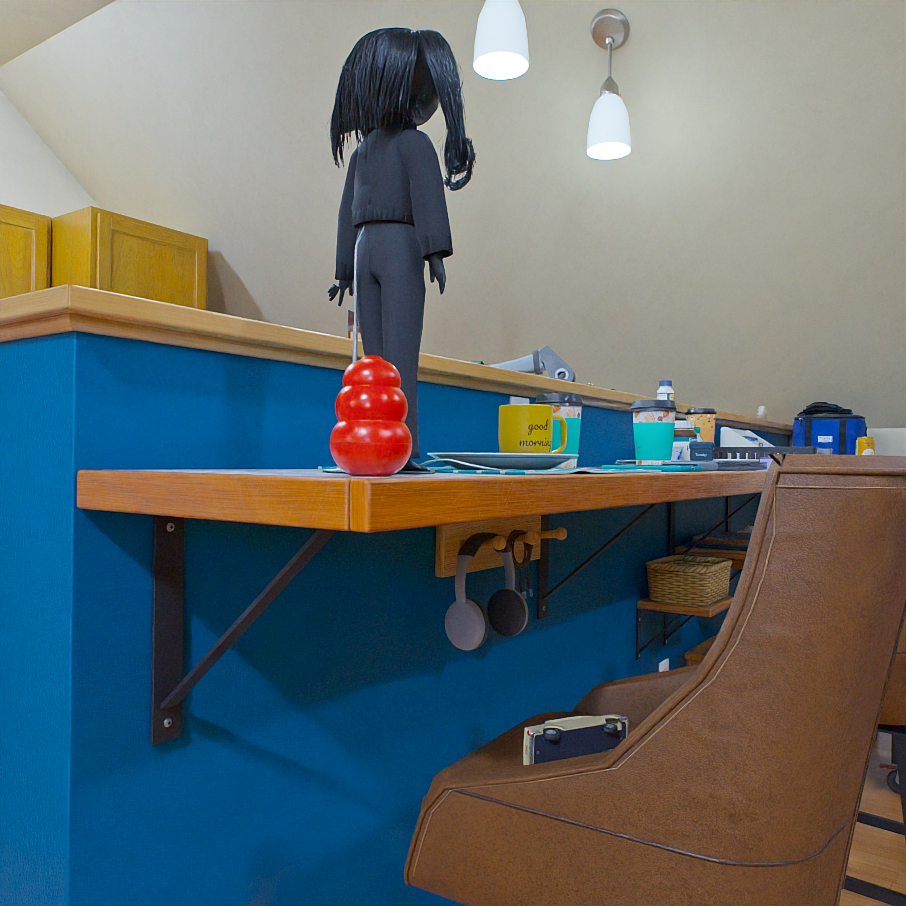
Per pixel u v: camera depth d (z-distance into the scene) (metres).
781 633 0.575
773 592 0.576
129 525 0.851
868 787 2.573
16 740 0.860
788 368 3.146
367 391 0.641
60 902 0.805
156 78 3.239
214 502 0.673
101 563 0.826
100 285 3.401
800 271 2.786
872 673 0.626
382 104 0.764
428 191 0.767
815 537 0.569
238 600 0.973
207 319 0.888
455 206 3.158
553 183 2.897
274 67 2.973
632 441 1.989
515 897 0.707
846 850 0.683
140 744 0.865
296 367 1.049
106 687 0.831
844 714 0.594
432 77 0.782
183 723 0.910
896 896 1.325
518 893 0.704
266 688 1.011
